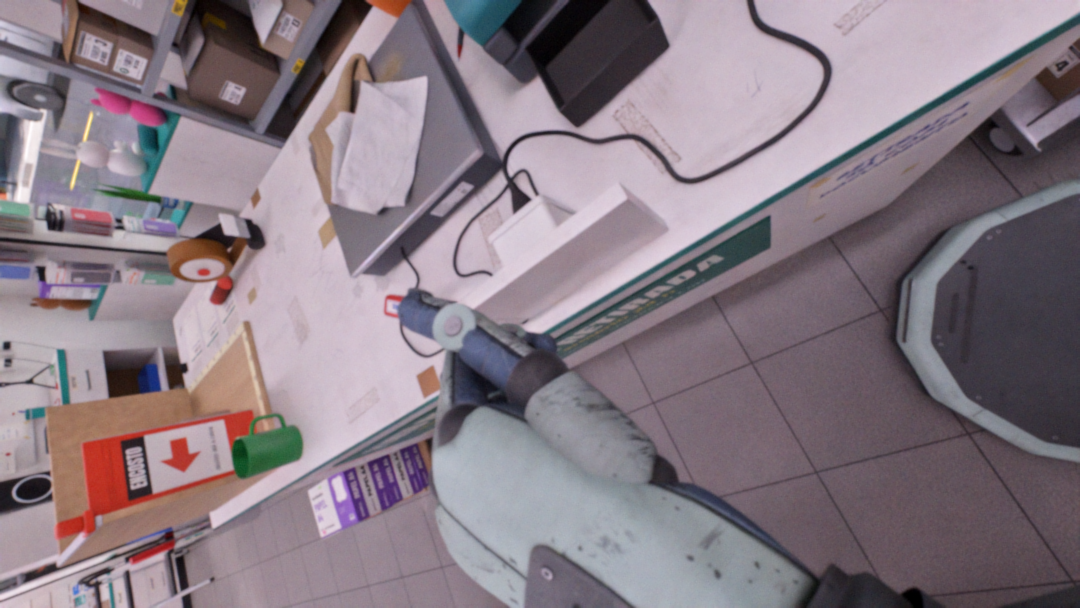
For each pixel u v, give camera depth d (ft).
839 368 3.395
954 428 3.017
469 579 5.740
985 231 2.373
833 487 3.423
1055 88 2.351
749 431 3.770
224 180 6.559
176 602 11.518
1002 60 0.898
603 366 4.580
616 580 0.235
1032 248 2.272
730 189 1.194
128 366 8.905
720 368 3.905
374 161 1.752
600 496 0.258
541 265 1.080
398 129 1.657
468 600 5.754
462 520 0.308
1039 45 0.912
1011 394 2.320
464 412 0.324
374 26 2.131
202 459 2.469
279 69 5.503
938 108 1.273
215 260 2.737
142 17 4.319
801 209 1.841
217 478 2.481
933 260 2.529
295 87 6.878
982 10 0.908
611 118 1.400
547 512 0.261
